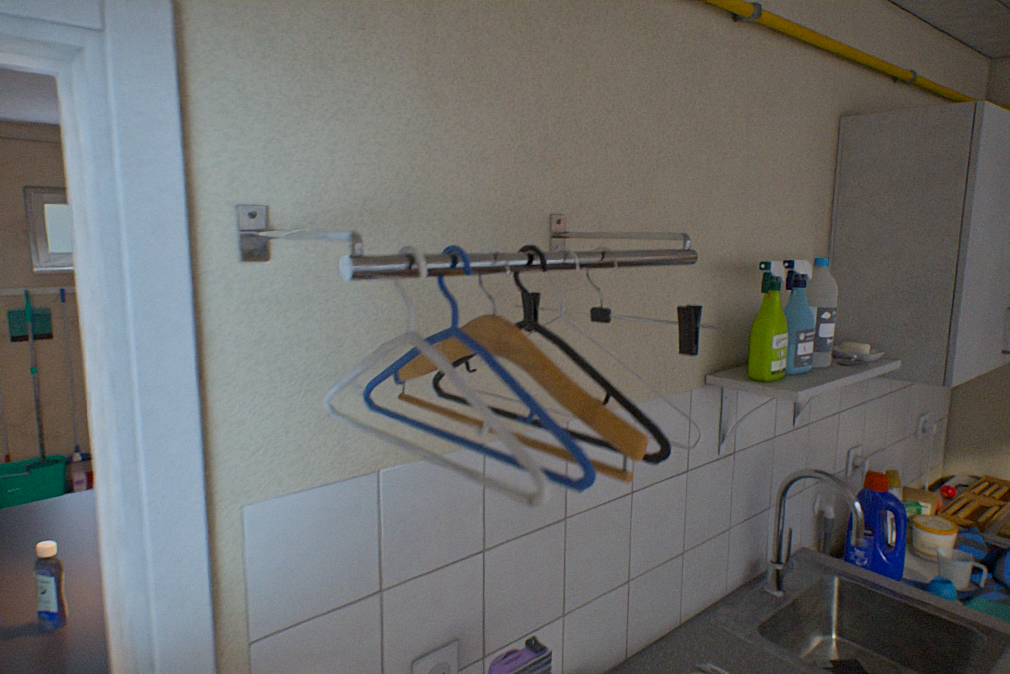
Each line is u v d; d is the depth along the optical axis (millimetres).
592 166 1213
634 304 1341
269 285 850
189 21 755
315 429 916
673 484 1511
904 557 1892
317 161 872
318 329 901
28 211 4570
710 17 1390
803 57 1659
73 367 4788
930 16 2070
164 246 754
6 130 4377
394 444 716
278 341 867
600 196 1237
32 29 664
